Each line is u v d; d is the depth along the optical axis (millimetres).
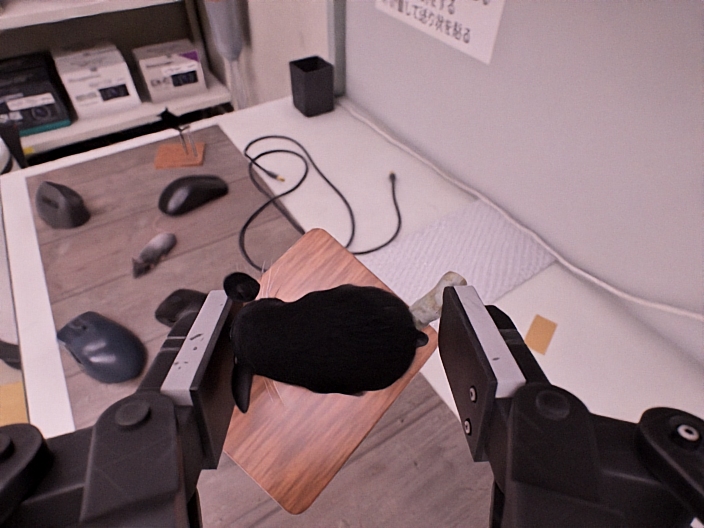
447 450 466
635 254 557
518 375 78
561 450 63
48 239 679
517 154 657
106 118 1583
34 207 731
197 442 80
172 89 1658
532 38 560
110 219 713
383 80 873
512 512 52
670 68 443
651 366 539
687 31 419
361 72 929
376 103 927
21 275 629
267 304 92
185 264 646
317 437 161
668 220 505
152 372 85
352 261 181
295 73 900
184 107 1659
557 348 555
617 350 554
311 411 163
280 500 154
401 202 753
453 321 101
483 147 711
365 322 87
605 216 572
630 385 521
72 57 1563
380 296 95
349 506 428
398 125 890
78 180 784
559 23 523
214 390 85
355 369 87
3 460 62
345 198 752
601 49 493
